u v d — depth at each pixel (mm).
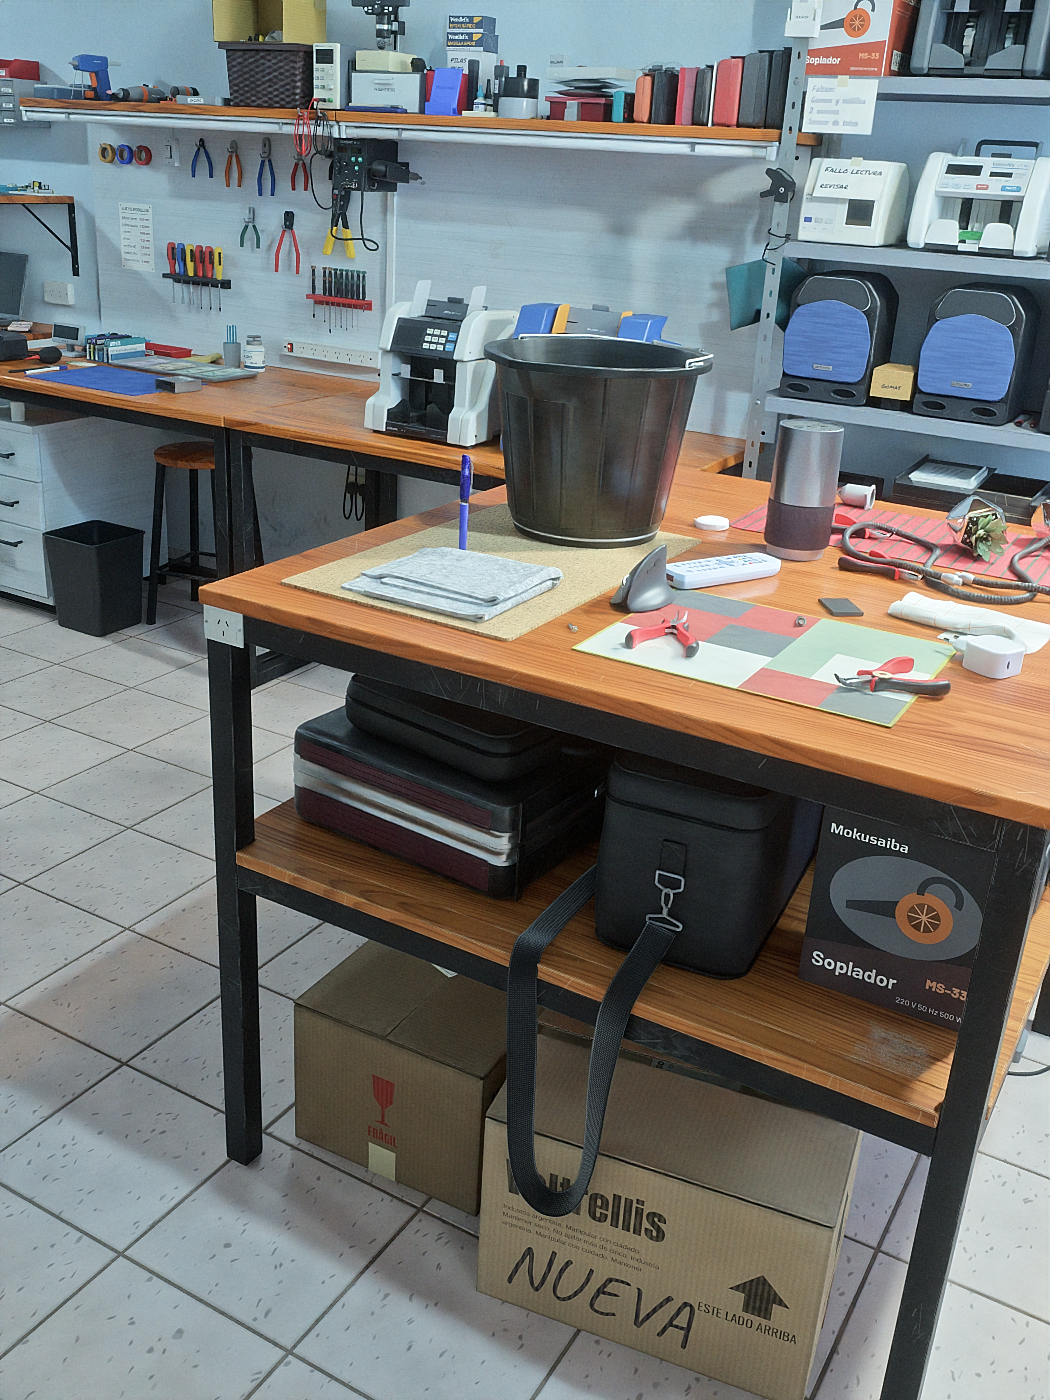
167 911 2665
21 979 2426
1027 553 2013
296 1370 1684
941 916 1475
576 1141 1661
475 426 3222
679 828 1526
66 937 2560
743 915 1533
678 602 1721
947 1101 1367
